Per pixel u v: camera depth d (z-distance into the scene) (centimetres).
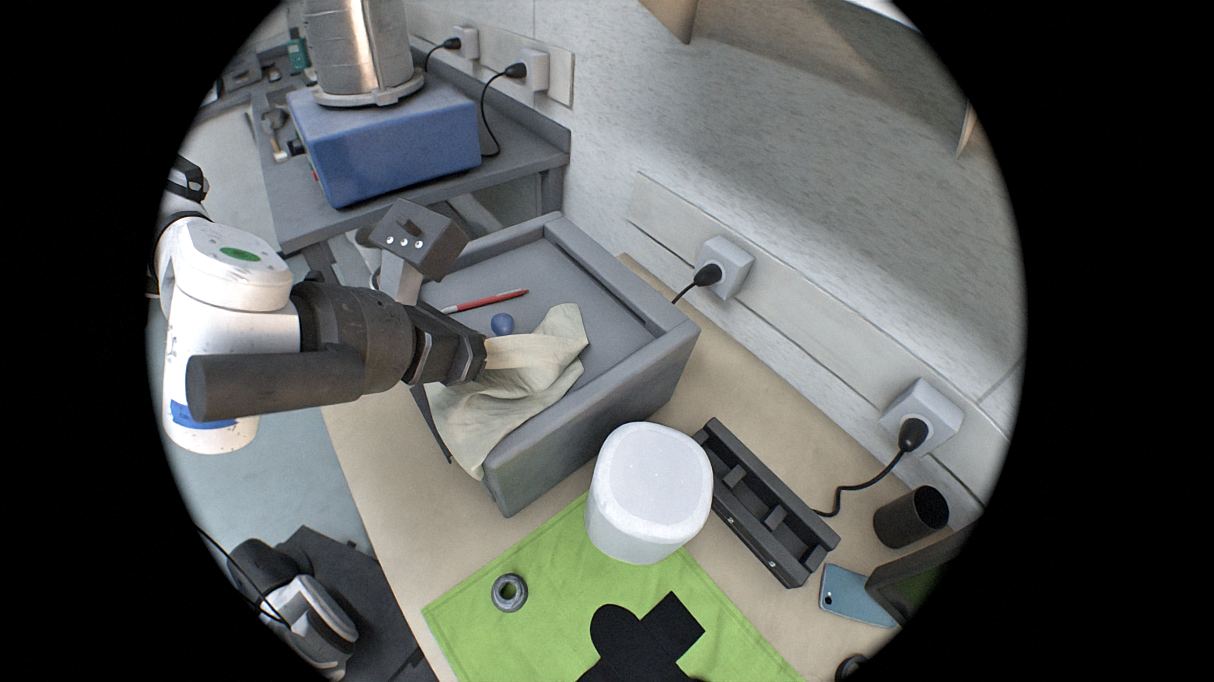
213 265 17.3
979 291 41.7
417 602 45.6
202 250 17.7
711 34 56.0
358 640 80.7
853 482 60.4
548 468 49.3
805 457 63.3
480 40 106.7
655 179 79.8
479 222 176.5
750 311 74.7
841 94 45.9
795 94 50.7
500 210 151.2
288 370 19.4
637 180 82.1
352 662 76.8
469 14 107.5
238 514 109.8
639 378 49.4
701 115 64.5
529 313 56.9
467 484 56.8
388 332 28.1
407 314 32.4
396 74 71.4
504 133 104.7
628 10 65.6
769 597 48.6
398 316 29.5
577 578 49.3
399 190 81.4
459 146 80.6
